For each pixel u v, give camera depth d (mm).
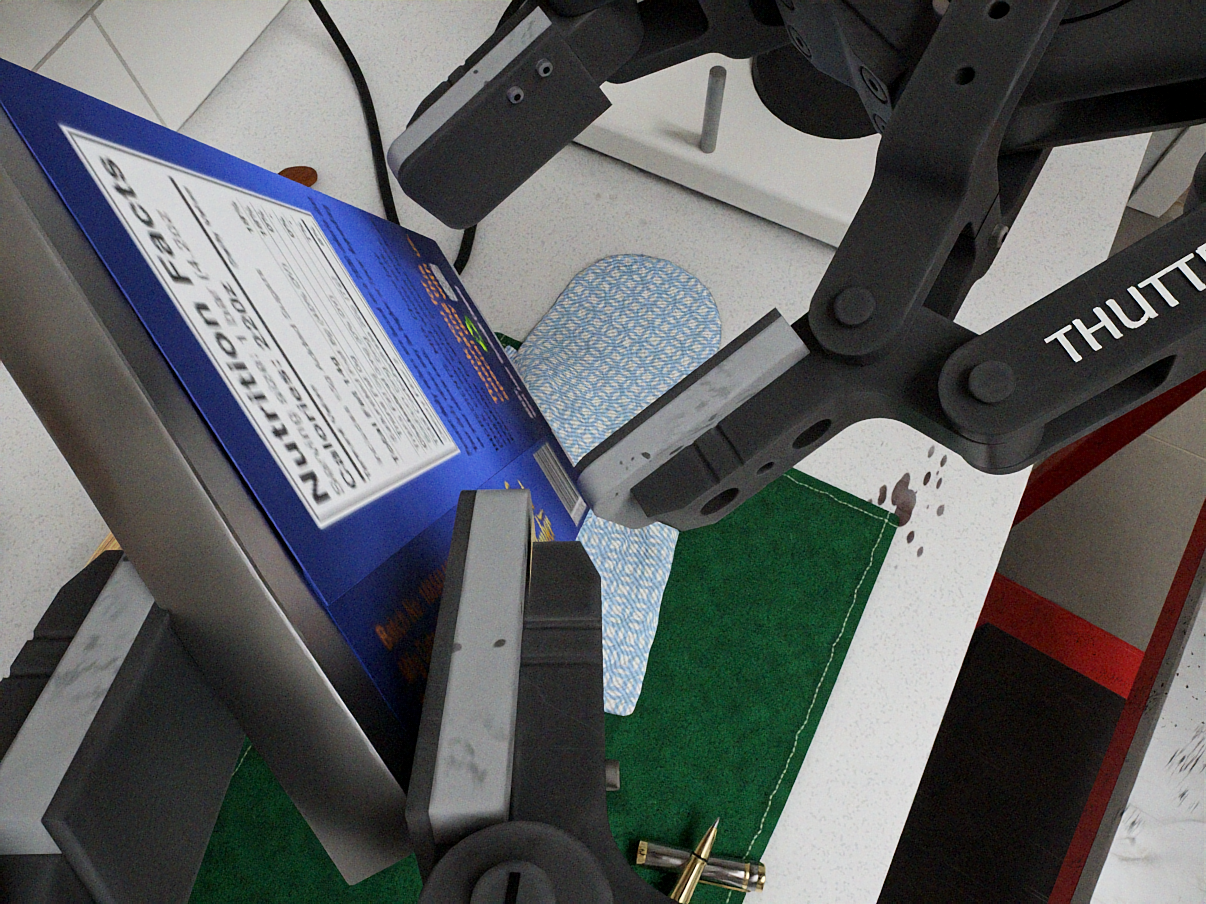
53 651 77
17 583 483
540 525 171
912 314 113
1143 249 102
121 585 78
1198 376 693
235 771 444
